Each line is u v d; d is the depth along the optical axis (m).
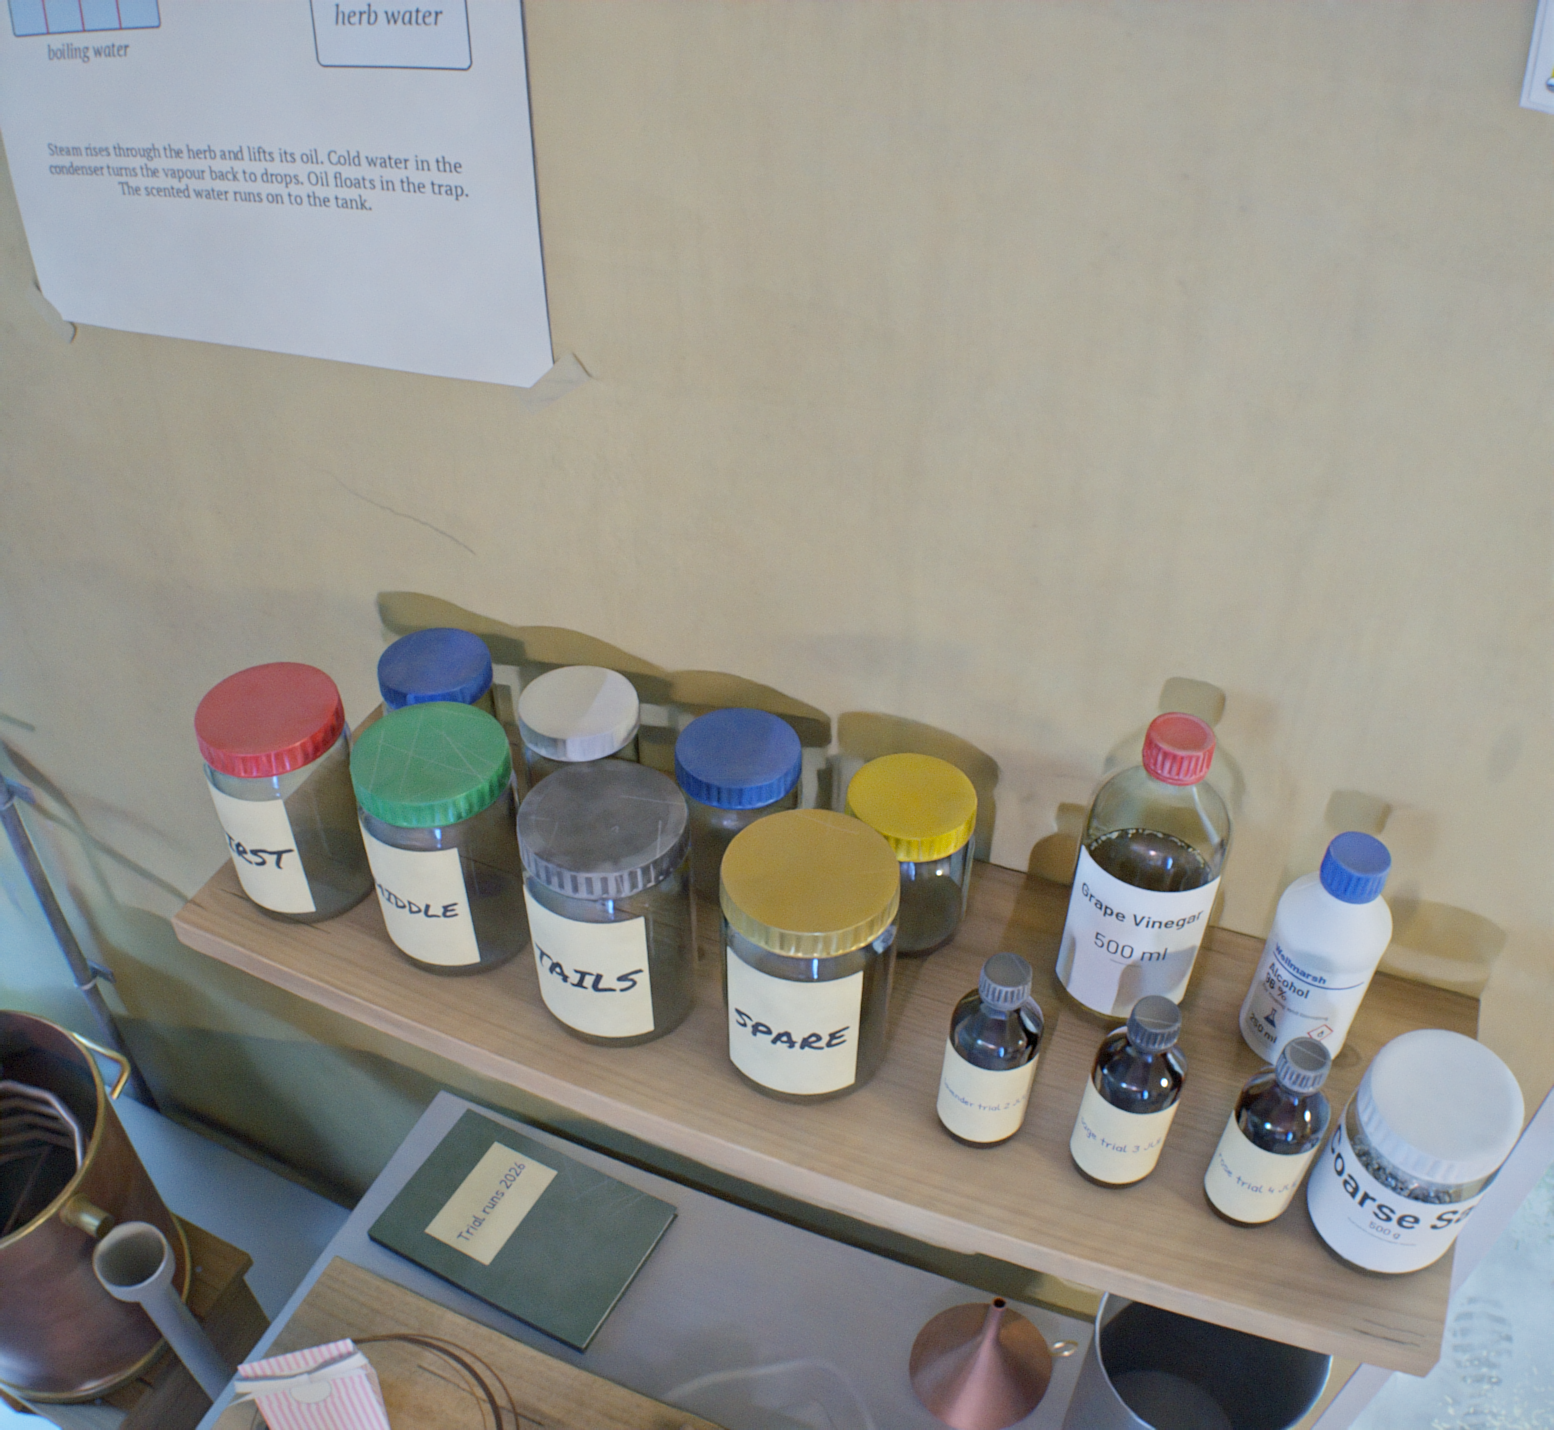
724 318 0.702
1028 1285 1.116
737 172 0.650
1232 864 0.774
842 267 0.659
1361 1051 0.726
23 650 1.175
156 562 1.013
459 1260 1.084
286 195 0.757
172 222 0.802
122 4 0.719
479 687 0.842
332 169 0.734
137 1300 1.016
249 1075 1.499
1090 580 0.706
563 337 0.747
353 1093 1.405
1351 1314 0.602
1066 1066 0.727
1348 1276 0.619
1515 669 0.632
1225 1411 0.977
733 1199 1.214
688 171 0.659
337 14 0.674
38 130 0.800
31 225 0.853
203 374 0.875
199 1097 1.612
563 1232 1.108
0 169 0.840
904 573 0.751
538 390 0.772
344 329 0.797
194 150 0.763
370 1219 1.126
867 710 0.817
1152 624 0.706
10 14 0.752
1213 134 0.550
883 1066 0.729
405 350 0.789
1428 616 0.637
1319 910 0.666
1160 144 0.562
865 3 0.575
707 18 0.607
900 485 0.719
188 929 0.801
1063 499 0.685
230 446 0.904
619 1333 1.050
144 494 0.972
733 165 0.648
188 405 0.898
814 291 0.673
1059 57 0.557
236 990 1.380
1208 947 0.790
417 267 0.752
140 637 1.080
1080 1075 0.722
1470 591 0.620
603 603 0.851
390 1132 1.425
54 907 1.415
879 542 0.745
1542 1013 0.742
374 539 0.900
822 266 0.663
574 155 0.678
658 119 0.648
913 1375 1.010
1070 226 0.601
